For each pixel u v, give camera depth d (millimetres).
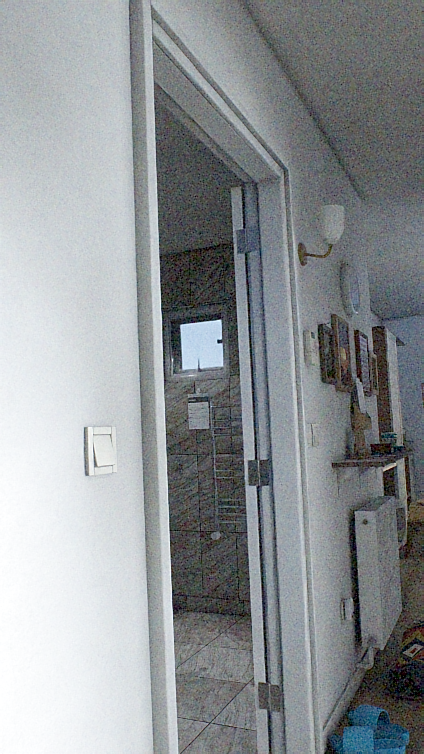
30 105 948
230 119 1710
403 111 2687
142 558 1142
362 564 2646
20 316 893
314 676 1989
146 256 1198
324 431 2442
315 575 2172
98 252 1090
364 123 2784
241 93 1861
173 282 4131
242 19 1930
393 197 3711
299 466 2035
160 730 1116
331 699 2245
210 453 3930
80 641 956
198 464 3960
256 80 2008
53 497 927
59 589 922
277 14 2018
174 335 4147
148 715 1115
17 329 885
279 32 2113
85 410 1019
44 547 899
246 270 2184
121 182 1180
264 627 2071
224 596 3822
